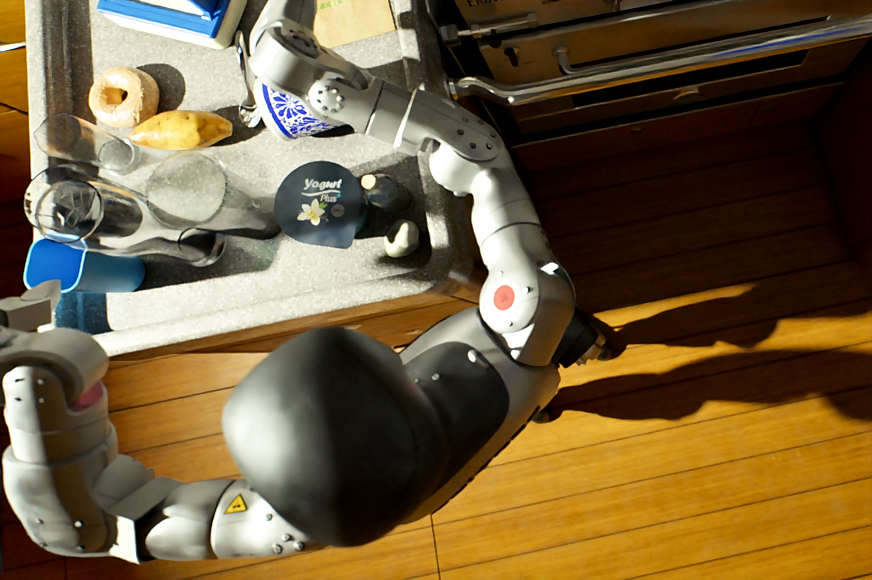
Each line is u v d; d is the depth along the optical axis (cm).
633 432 162.8
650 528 158.8
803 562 157.4
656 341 166.9
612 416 163.5
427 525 158.8
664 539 158.3
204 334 73.3
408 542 158.1
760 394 164.6
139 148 80.1
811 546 158.1
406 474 37.1
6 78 114.8
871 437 162.7
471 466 55.5
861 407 164.0
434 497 54.3
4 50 101.6
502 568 157.0
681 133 161.4
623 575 156.8
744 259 170.8
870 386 165.0
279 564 157.1
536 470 161.2
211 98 81.4
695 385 165.0
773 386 164.9
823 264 170.6
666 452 162.0
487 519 159.1
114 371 165.3
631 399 164.3
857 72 143.3
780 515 159.4
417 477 37.7
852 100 149.0
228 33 81.5
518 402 55.6
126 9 79.9
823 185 174.5
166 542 51.3
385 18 83.1
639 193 174.0
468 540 158.2
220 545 51.7
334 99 57.3
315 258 77.7
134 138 75.5
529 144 145.6
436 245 75.0
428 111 60.7
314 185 73.1
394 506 37.1
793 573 157.0
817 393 164.7
